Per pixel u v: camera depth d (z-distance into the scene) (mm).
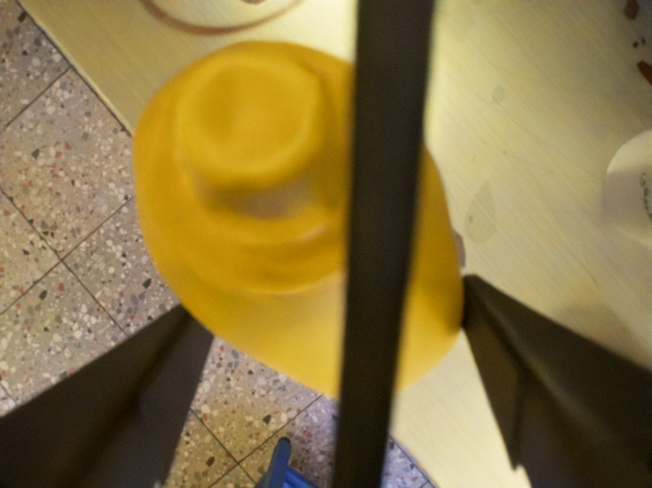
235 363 1212
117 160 1195
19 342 1227
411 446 292
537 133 280
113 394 87
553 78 279
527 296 285
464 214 284
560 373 82
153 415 91
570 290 284
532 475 83
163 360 99
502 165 282
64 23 285
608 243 282
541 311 286
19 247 1214
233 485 1229
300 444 1218
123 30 284
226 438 1223
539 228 283
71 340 1222
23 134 1199
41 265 1214
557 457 72
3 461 71
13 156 1202
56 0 285
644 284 283
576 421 71
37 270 1215
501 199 283
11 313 1223
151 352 101
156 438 91
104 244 1207
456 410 290
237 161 62
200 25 283
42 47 1186
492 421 290
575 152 280
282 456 1122
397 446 1212
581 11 276
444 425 291
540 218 283
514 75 279
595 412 72
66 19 285
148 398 89
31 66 1189
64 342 1223
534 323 99
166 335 108
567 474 69
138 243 1204
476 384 289
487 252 285
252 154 62
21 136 1199
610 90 278
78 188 1201
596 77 278
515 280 285
